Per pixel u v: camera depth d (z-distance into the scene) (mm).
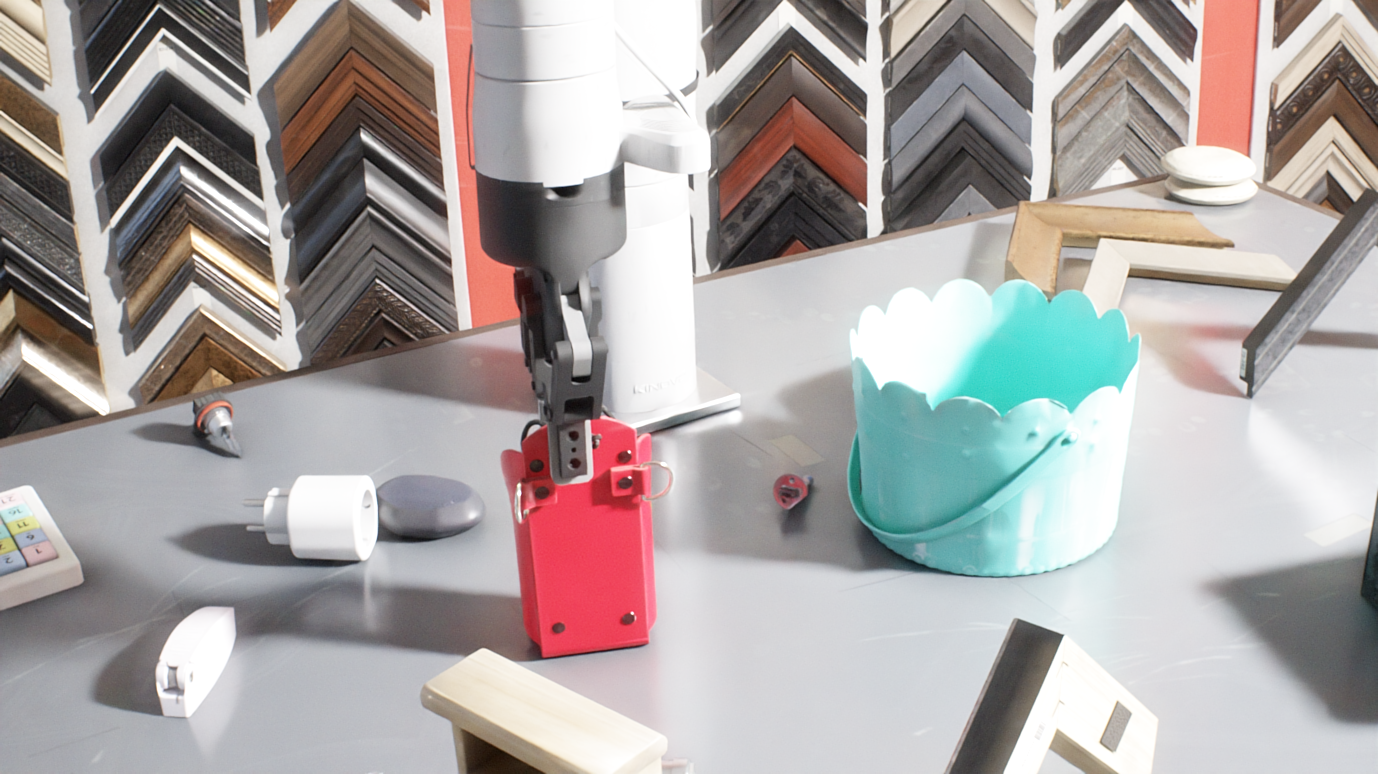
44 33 2141
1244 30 2505
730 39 2333
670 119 837
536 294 852
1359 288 1427
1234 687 904
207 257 2311
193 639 927
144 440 1233
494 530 1097
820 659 950
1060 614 982
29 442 1235
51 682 941
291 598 1025
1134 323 1371
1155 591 999
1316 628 952
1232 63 2524
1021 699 666
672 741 885
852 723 894
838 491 1130
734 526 1092
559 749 636
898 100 2419
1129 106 2486
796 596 1012
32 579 1021
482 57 799
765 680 933
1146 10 2431
